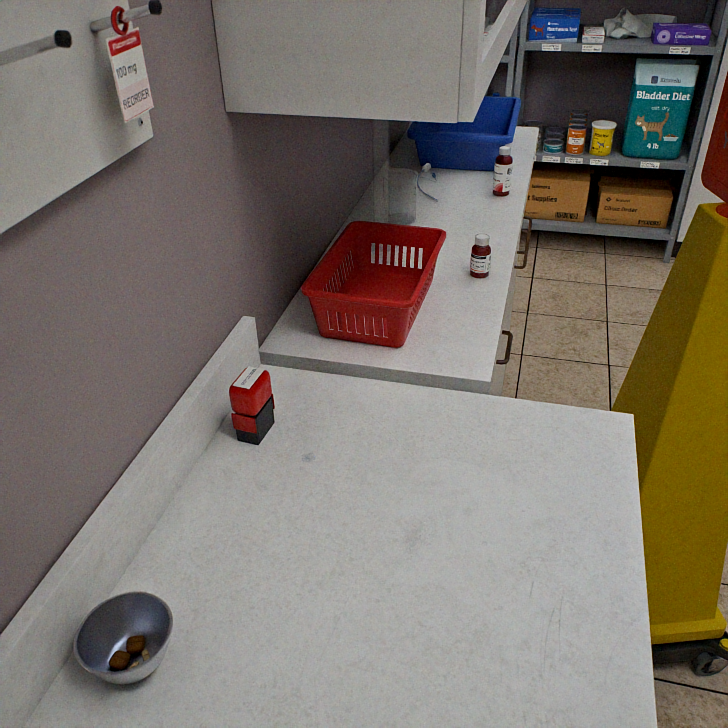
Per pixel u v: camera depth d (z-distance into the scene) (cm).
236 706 61.9
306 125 116.5
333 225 138.8
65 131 57.1
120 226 68.8
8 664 57.8
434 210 149.0
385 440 90.0
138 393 76.0
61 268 61.1
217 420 91.9
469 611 69.1
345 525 78.5
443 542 76.2
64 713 61.8
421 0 74.8
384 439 90.1
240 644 66.8
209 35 81.1
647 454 133.6
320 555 75.2
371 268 126.2
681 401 126.5
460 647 66.0
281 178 108.6
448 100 79.8
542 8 302.8
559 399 244.9
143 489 75.6
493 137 159.2
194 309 86.1
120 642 66.9
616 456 86.5
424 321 113.1
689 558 145.9
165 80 73.3
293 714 61.2
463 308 116.0
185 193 80.4
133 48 60.0
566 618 68.2
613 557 74.0
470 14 74.5
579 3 314.3
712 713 154.2
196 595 71.5
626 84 327.5
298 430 92.0
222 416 93.3
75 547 66.6
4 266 54.5
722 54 276.7
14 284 55.8
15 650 58.5
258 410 87.1
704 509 139.7
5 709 58.2
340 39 79.1
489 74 92.0
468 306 116.5
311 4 77.8
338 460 87.1
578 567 73.1
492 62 93.8
